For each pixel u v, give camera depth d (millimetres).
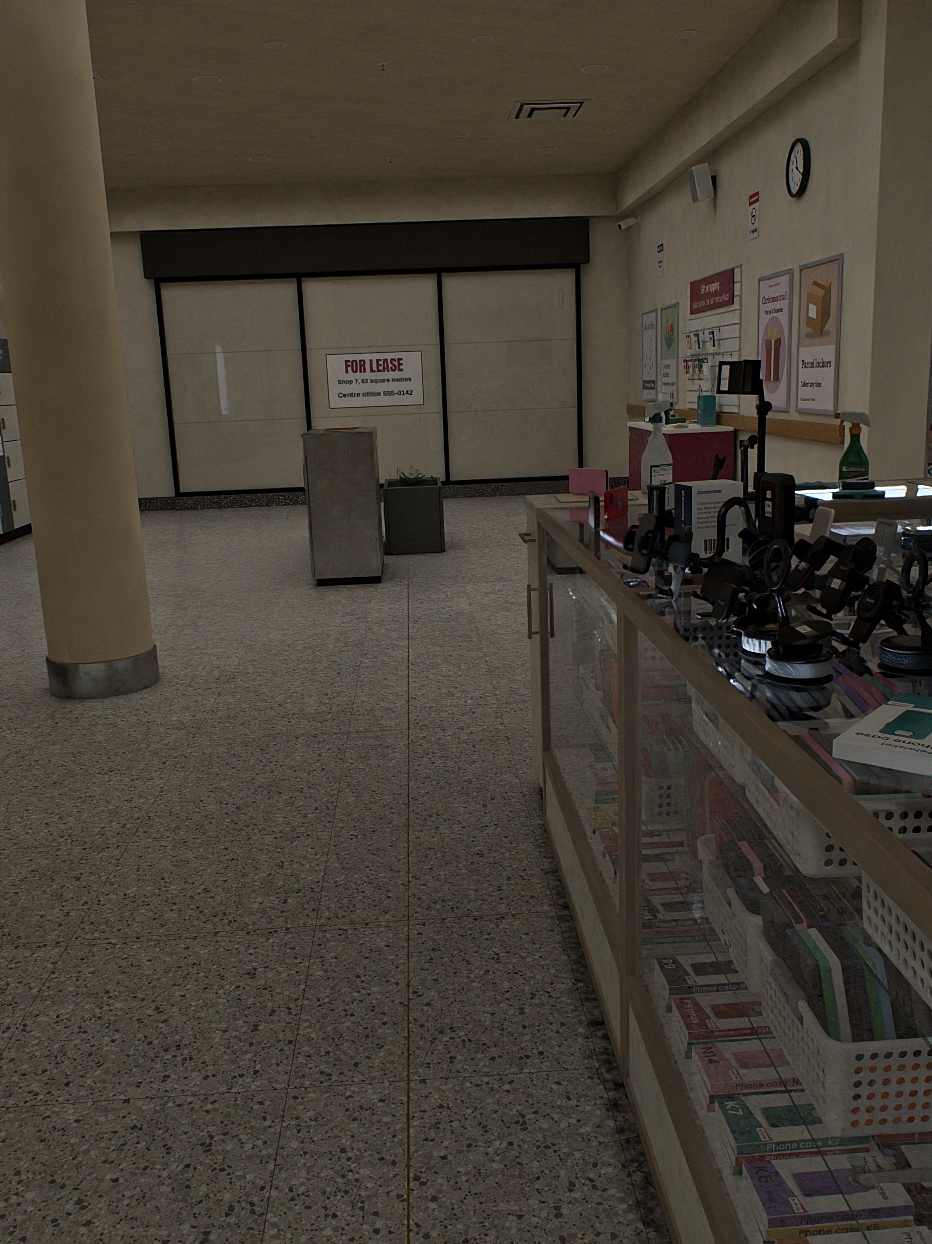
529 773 3602
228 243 11365
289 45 6713
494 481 12080
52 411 4433
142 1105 2001
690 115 8442
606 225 11653
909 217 5517
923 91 5385
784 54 6355
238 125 8698
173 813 3381
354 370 11795
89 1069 2114
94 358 4457
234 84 7524
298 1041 2178
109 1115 1977
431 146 9759
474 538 8986
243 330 11642
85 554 4574
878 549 1699
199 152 9627
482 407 11954
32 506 4596
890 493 3289
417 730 4093
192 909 2750
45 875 2979
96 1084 2068
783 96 6767
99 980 2434
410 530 8262
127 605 4712
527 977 2377
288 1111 1969
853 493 2880
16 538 10143
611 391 12049
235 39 6557
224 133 8951
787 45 6300
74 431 4462
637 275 11314
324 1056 2126
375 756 3825
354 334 11711
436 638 5545
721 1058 1577
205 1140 1901
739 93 7218
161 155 9688
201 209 11277
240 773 3710
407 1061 2100
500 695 4502
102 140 9027
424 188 11344
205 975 2438
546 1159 1822
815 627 1232
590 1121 1911
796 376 6775
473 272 11631
